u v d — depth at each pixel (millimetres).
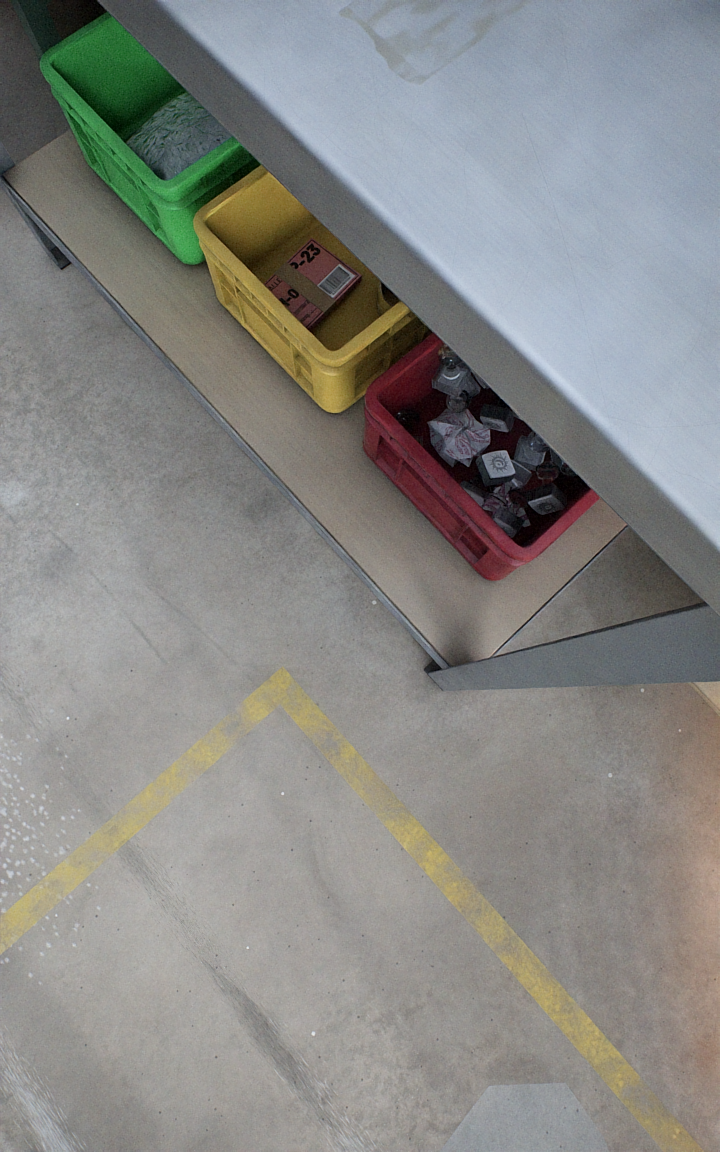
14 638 1002
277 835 949
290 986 905
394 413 844
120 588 1023
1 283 1136
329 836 950
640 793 974
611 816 965
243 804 957
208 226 796
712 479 176
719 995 916
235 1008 898
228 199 788
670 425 179
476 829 957
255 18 207
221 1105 872
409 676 1004
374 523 868
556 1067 891
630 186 196
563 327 185
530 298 187
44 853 936
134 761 967
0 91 1224
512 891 939
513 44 207
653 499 182
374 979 910
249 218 839
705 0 213
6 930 913
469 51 206
